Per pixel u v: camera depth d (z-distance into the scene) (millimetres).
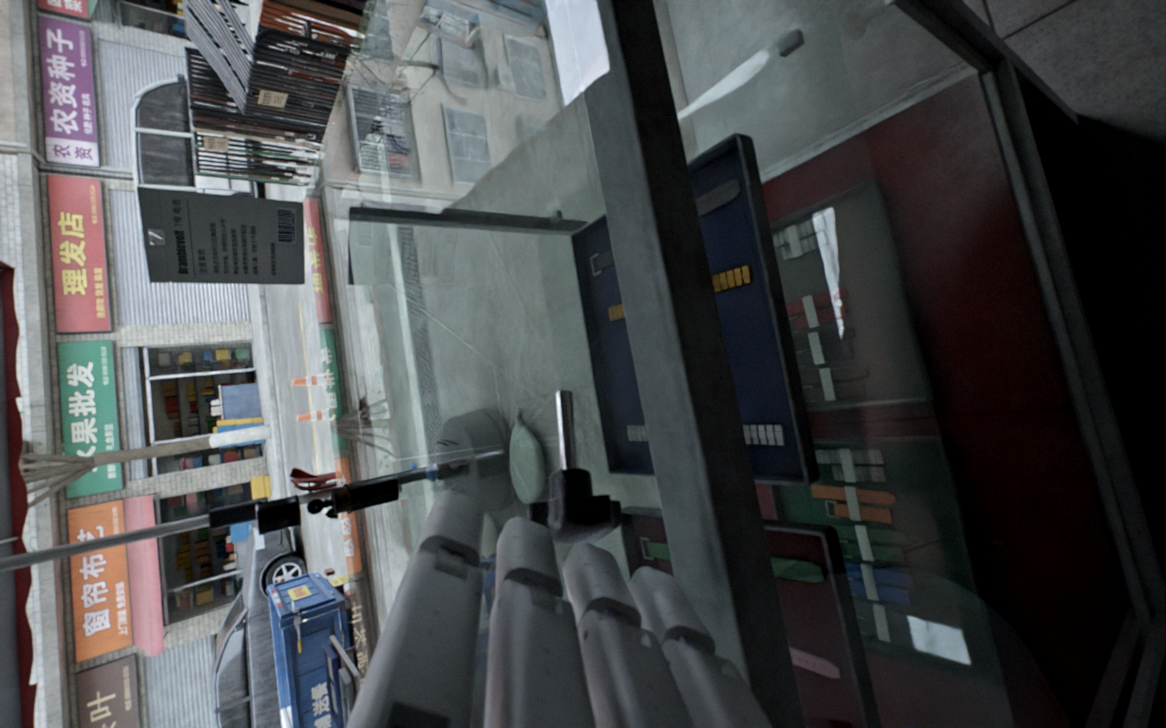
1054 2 755
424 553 96
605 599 112
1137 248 706
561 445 170
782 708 142
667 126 163
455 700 66
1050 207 501
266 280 496
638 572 140
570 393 179
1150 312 701
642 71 161
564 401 177
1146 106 690
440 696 66
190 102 2830
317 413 4715
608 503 151
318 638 2935
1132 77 698
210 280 471
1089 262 707
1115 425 478
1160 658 406
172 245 445
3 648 2496
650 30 168
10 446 2687
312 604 3002
